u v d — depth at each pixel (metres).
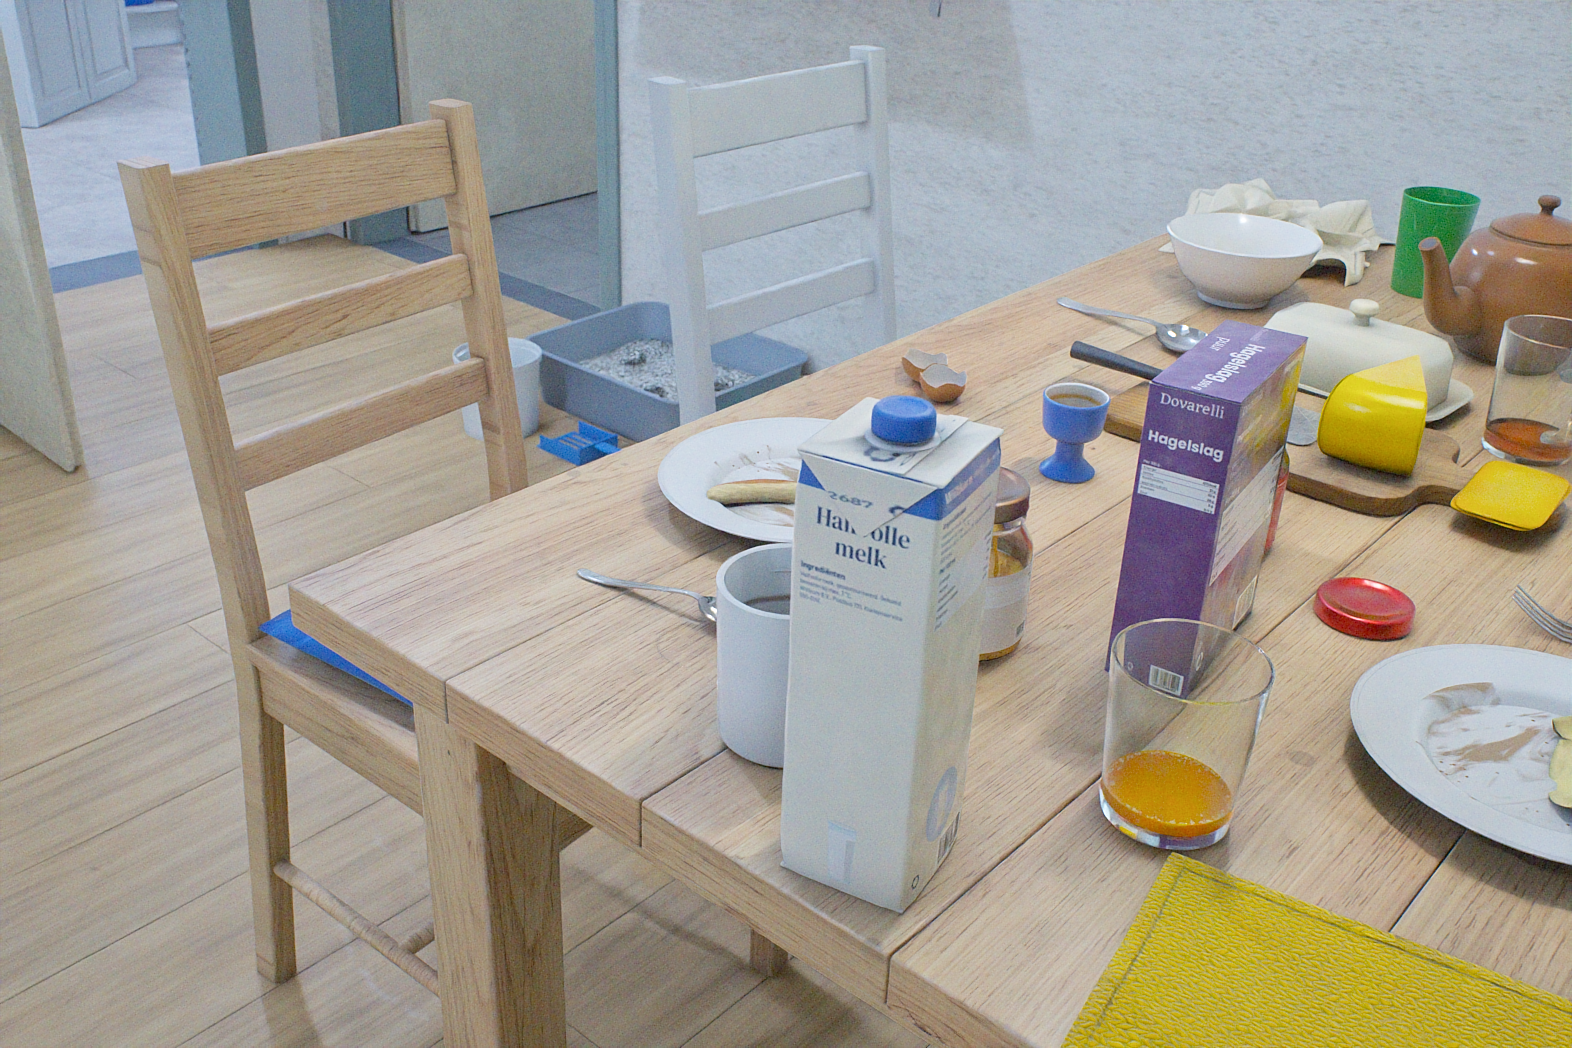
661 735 0.817
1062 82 2.515
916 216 2.805
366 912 1.761
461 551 0.993
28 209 2.553
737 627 0.761
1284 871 0.734
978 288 2.765
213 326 1.340
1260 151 2.328
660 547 1.008
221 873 1.812
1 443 2.863
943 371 1.264
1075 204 2.574
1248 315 1.475
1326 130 2.251
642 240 3.321
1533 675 0.871
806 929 0.707
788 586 0.823
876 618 0.634
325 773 1.993
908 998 0.674
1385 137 2.197
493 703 0.838
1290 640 0.929
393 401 1.508
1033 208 2.632
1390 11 2.136
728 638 0.771
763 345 3.144
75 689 2.145
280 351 1.395
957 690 0.677
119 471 2.774
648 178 3.245
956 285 2.796
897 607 0.627
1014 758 0.809
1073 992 0.657
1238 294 1.465
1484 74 2.082
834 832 0.695
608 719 0.828
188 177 1.293
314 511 2.659
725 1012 1.641
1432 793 0.764
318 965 1.683
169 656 2.229
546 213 4.377
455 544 1.001
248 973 1.668
